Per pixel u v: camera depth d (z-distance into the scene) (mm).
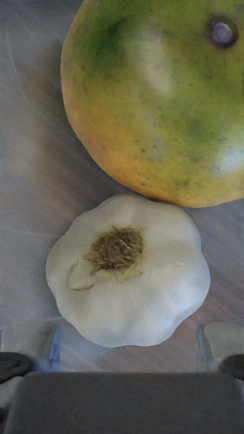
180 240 300
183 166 290
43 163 323
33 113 324
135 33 282
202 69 282
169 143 286
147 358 327
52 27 332
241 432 128
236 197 311
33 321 240
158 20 281
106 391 136
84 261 297
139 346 327
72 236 304
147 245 297
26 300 313
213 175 293
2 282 311
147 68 281
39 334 234
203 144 287
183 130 284
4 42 324
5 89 322
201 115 283
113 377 140
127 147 289
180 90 281
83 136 299
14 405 132
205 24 284
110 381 139
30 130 323
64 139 327
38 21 330
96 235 301
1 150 318
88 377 139
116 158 294
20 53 326
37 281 316
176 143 286
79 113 295
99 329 290
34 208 319
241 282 346
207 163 290
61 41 332
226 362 225
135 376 141
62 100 329
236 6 290
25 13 329
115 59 284
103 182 331
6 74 322
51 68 329
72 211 325
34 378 138
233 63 285
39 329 235
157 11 282
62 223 322
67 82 298
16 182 318
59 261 299
